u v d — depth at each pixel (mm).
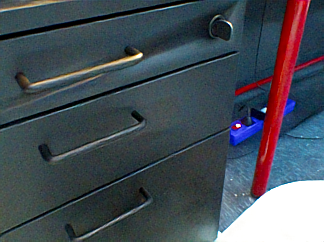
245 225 384
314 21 1273
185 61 370
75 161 346
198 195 528
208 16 358
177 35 345
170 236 538
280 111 649
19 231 346
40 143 310
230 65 420
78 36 282
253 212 401
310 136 1018
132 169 405
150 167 423
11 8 242
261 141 713
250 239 368
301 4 526
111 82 325
